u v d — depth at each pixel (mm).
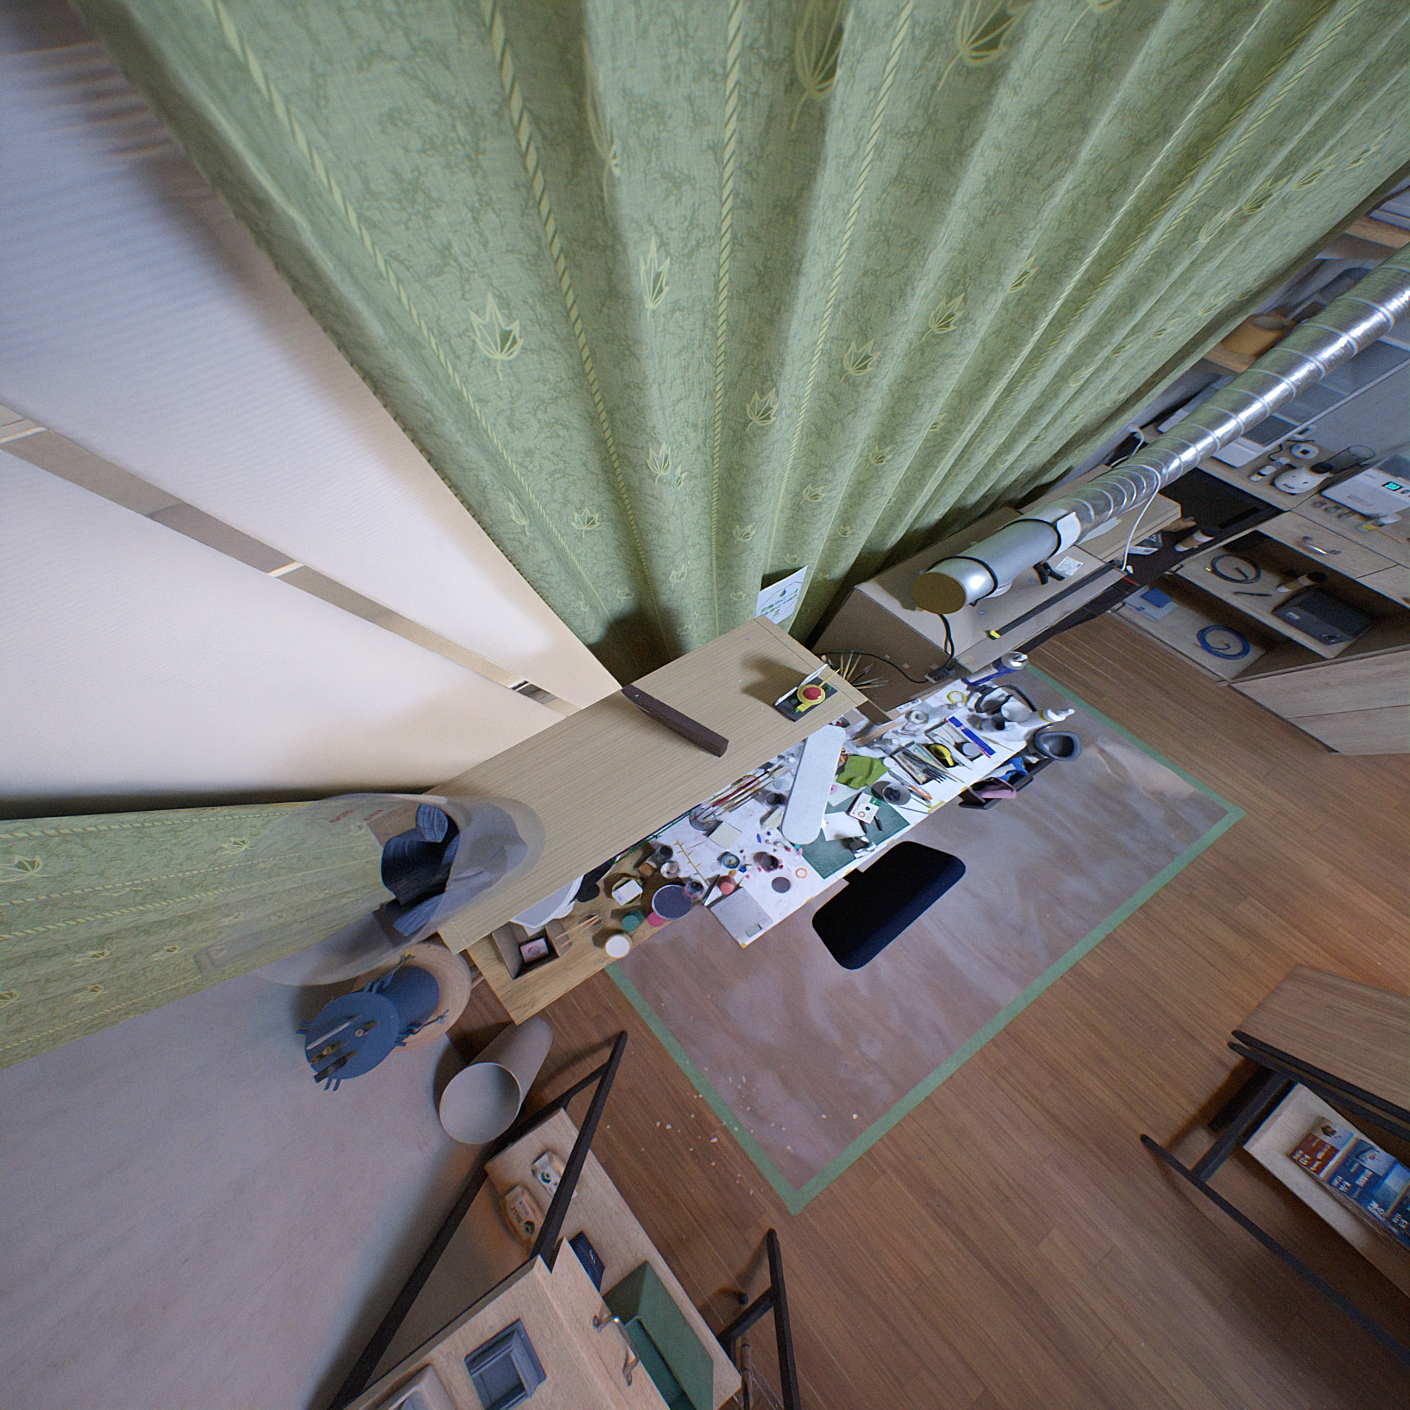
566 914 1034
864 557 855
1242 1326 1161
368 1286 840
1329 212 572
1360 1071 1170
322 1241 839
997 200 290
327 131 141
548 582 360
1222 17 249
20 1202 642
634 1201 1258
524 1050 1263
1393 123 464
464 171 164
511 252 191
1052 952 1505
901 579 742
